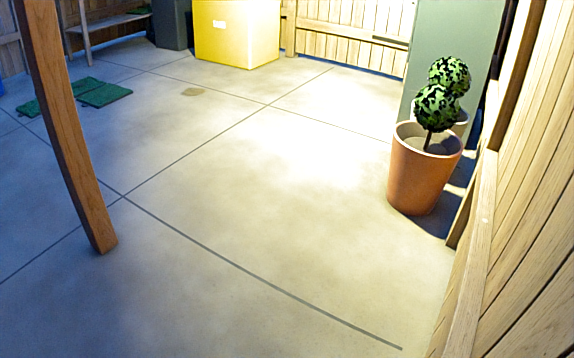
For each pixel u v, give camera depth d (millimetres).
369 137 1823
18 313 829
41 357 735
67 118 808
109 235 1071
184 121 1880
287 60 2880
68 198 1291
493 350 350
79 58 2954
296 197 1383
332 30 2629
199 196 1357
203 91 2244
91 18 3018
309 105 2120
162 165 1521
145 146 1649
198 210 1289
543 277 298
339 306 973
